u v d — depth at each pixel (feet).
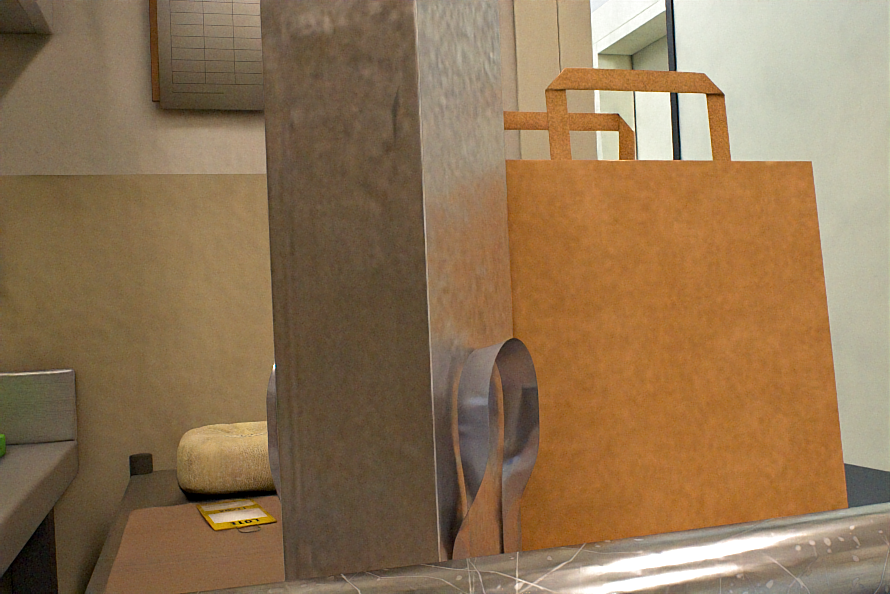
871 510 0.567
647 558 0.505
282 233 1.424
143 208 3.291
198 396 3.334
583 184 1.795
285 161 1.420
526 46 3.694
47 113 3.205
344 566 1.382
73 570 3.203
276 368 1.434
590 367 1.755
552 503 1.704
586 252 1.781
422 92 1.312
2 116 3.163
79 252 3.227
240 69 3.357
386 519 1.343
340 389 1.380
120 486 3.253
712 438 1.814
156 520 2.385
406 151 1.314
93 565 3.222
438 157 1.350
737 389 1.845
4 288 3.156
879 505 0.575
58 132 3.214
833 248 6.885
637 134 12.087
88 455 3.224
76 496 3.211
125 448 3.260
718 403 1.828
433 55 1.349
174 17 3.296
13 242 3.167
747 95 7.703
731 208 1.884
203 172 3.352
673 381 1.803
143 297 3.286
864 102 6.550
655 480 1.769
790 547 0.525
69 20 3.229
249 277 3.392
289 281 1.420
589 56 3.772
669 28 8.632
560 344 1.743
